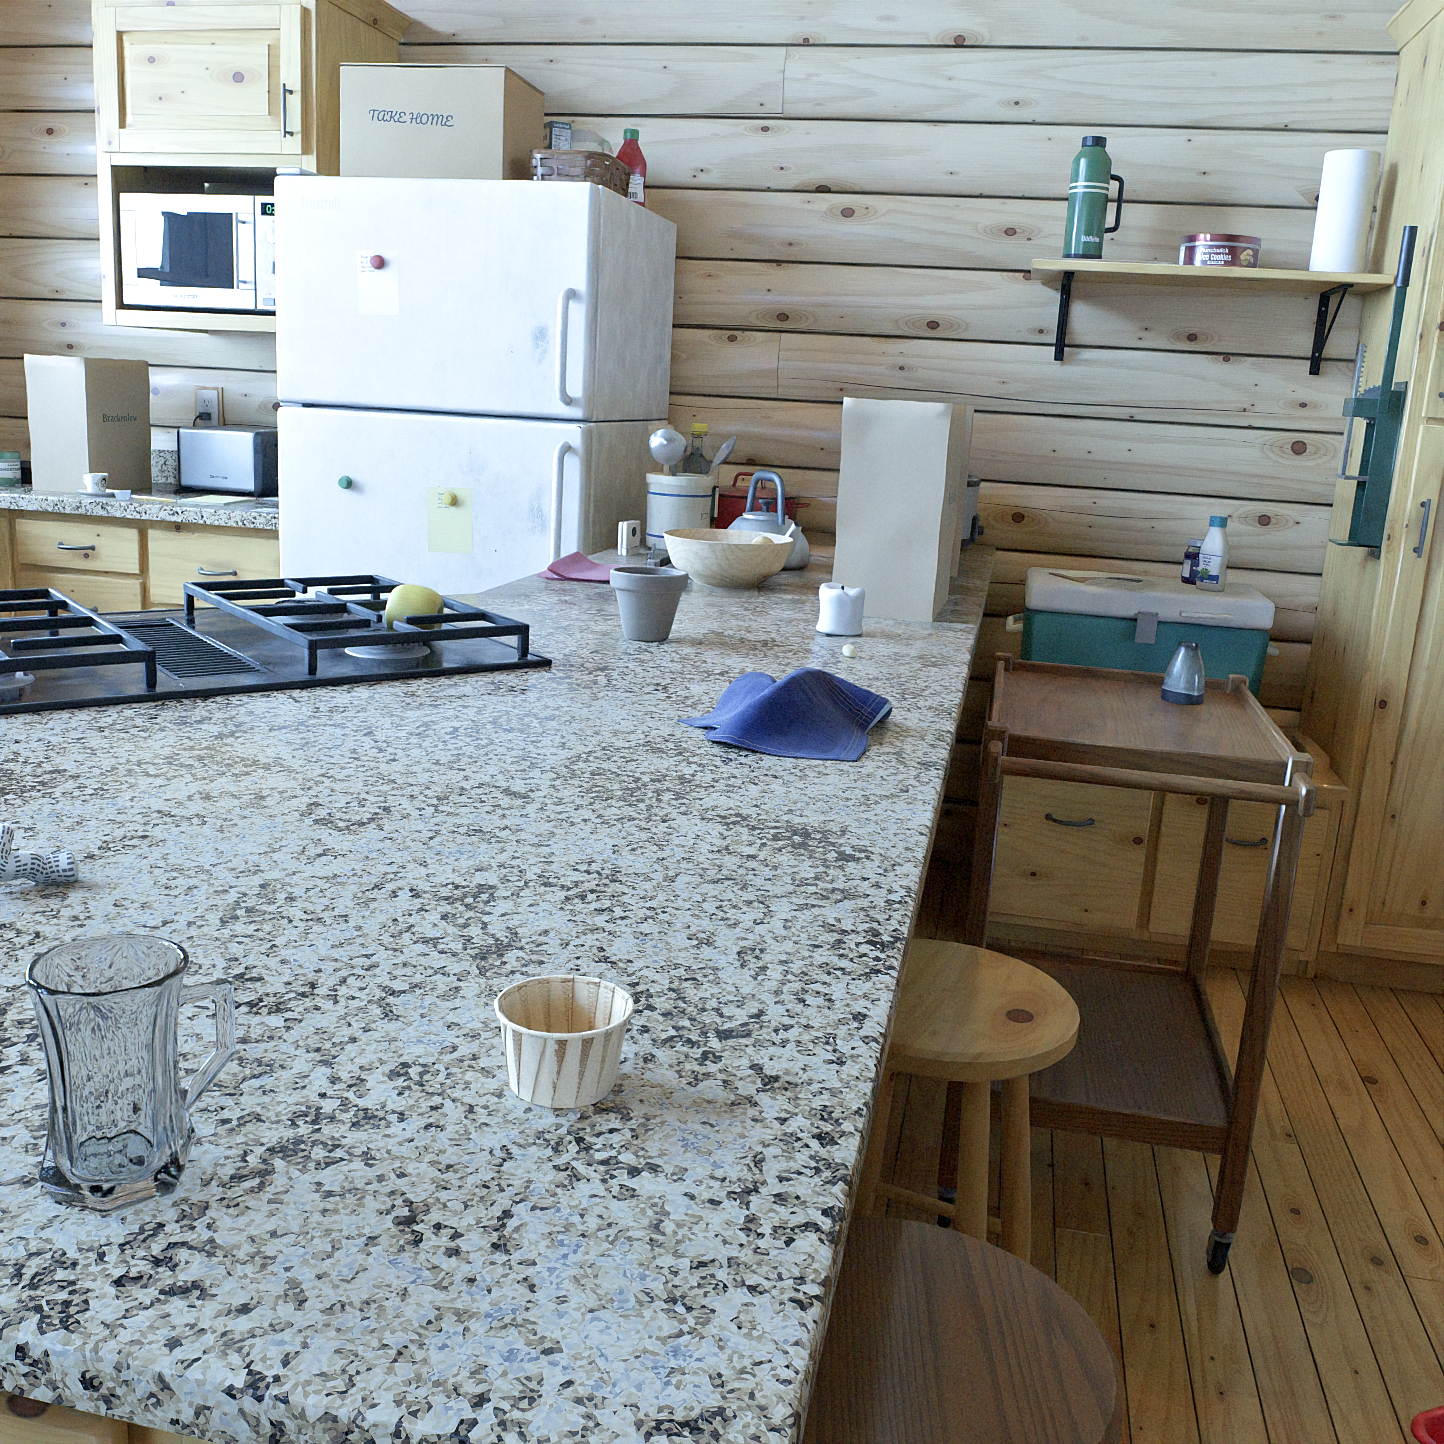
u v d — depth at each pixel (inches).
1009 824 126.81
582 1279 22.23
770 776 52.24
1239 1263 83.64
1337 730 125.62
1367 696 118.43
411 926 36.11
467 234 118.49
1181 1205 89.60
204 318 138.64
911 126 138.17
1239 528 139.26
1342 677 125.79
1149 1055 89.65
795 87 139.11
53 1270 21.61
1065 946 132.22
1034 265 126.87
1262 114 130.91
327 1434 19.22
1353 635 123.35
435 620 71.27
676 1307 21.67
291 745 52.74
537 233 117.18
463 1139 26.14
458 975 33.32
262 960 33.50
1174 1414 70.53
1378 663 117.66
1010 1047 58.47
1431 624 115.52
